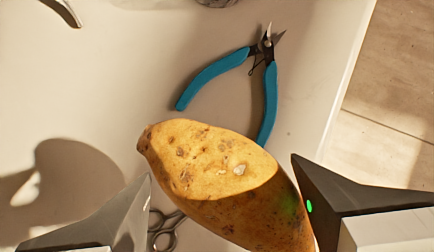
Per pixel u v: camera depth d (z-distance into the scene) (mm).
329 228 104
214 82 291
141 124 286
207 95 290
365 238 84
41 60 291
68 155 283
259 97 291
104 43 293
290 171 285
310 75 293
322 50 296
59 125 285
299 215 136
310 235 140
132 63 292
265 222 129
